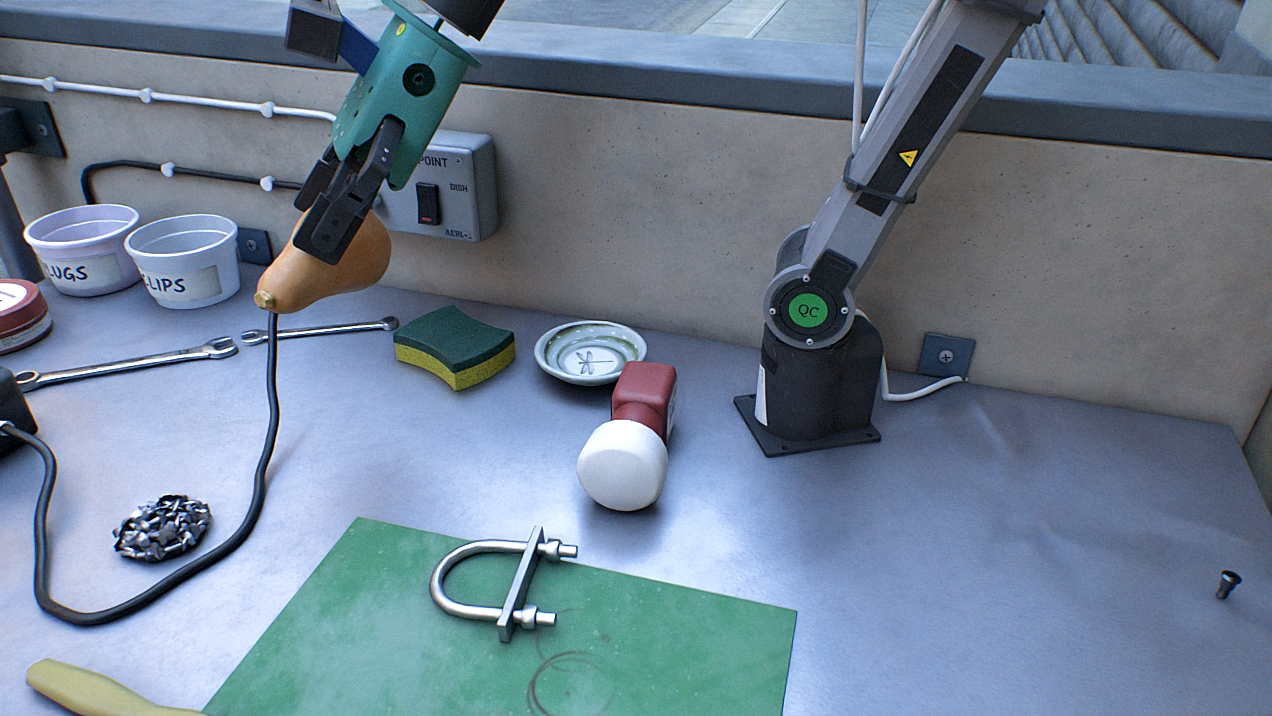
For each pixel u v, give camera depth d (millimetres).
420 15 843
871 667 493
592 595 534
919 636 512
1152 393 702
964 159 653
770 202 718
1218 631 517
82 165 935
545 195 779
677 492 618
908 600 535
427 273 867
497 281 845
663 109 705
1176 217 629
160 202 928
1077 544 577
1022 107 622
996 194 659
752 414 692
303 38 504
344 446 660
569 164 756
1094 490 624
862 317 661
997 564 561
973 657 499
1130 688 483
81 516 593
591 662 492
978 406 711
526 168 771
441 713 463
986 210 668
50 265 838
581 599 531
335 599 530
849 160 587
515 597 512
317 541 574
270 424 642
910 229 693
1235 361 669
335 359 764
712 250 757
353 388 726
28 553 564
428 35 548
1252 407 684
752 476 634
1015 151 639
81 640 505
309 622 515
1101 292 673
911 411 704
